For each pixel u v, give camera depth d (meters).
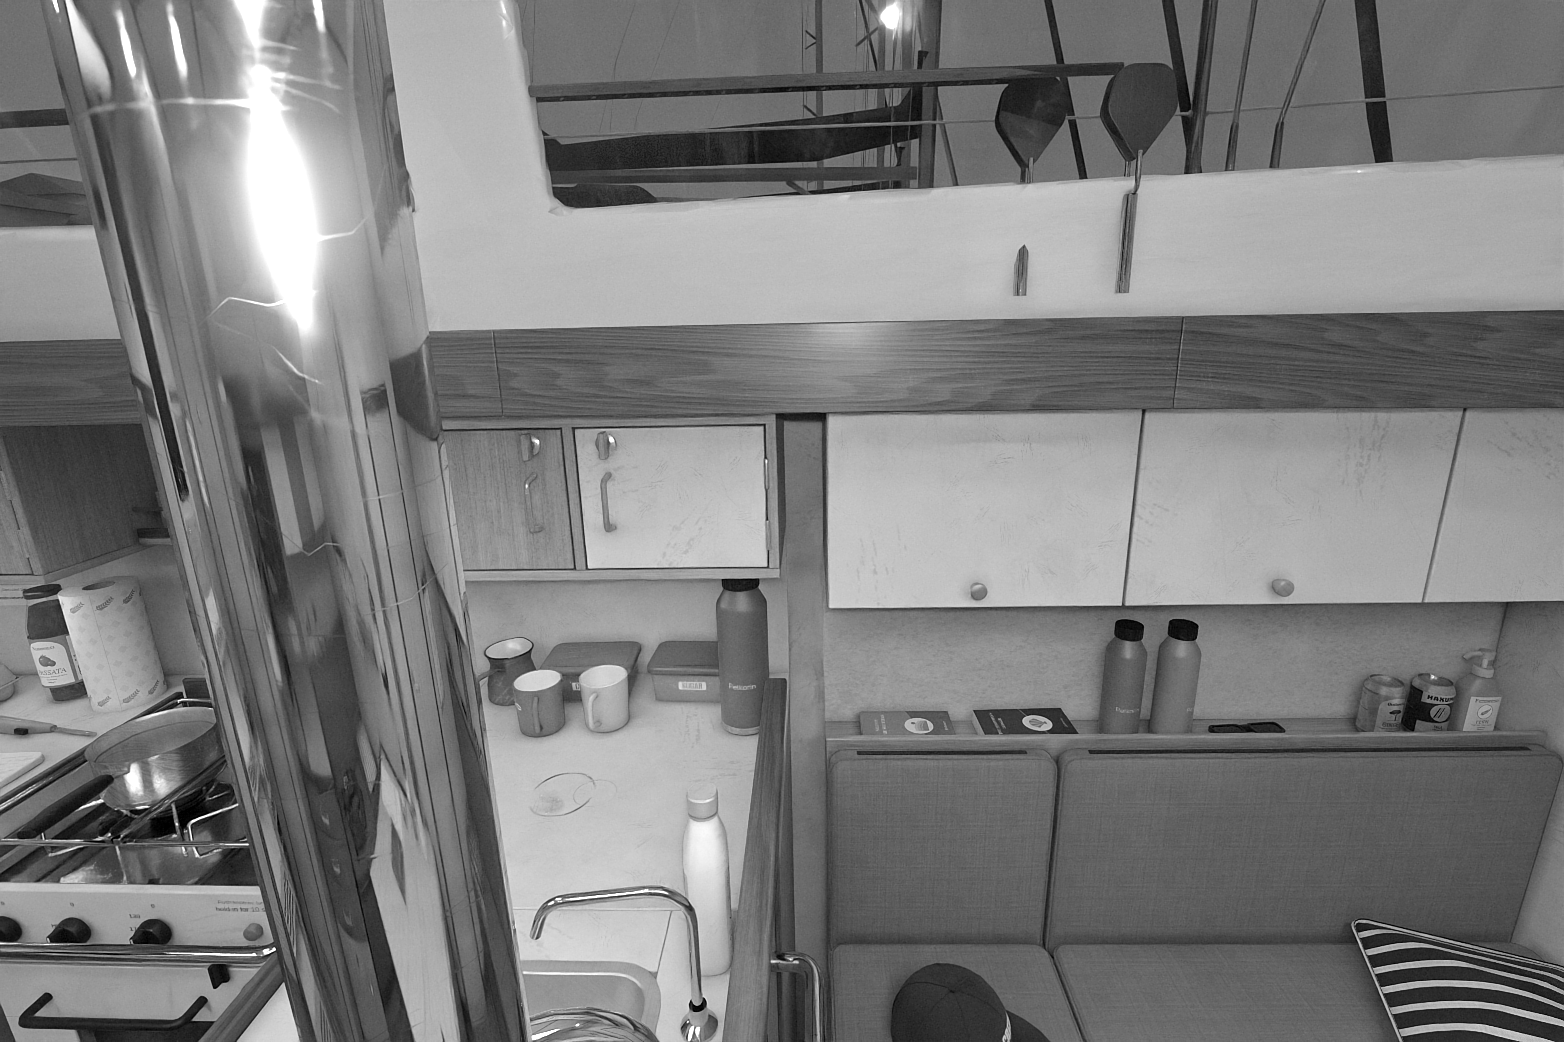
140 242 0.064
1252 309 0.820
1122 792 1.306
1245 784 1.295
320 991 0.085
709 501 1.060
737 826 1.008
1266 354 0.815
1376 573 1.053
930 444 1.021
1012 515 1.044
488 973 0.096
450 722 0.087
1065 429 1.011
